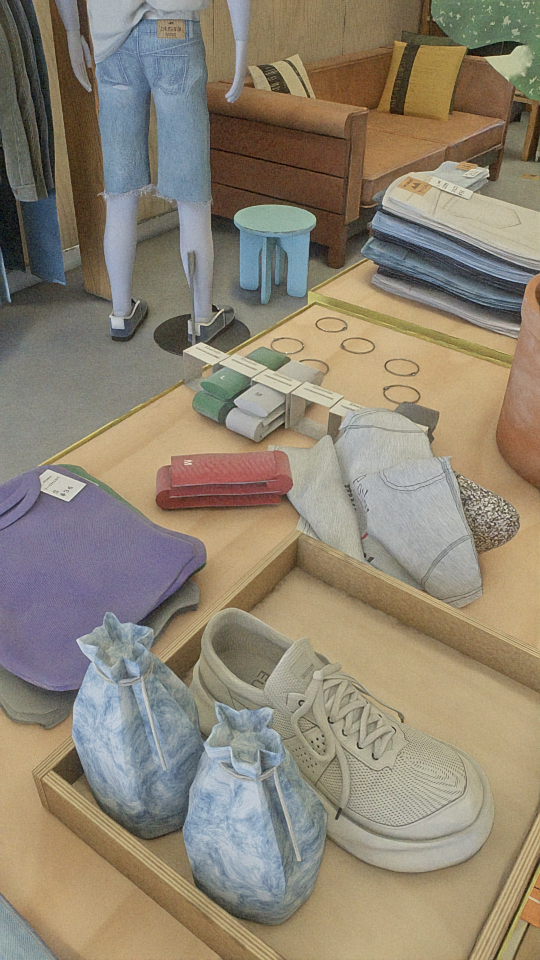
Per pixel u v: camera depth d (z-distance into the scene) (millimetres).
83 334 2937
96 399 2562
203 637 654
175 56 2253
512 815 643
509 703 735
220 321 2913
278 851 500
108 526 865
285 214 3126
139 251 3635
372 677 756
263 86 3522
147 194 3663
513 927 576
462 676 760
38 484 920
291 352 1310
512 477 1045
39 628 749
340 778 600
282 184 3463
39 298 3188
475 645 767
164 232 3849
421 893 590
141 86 2374
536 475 1014
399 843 582
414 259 1466
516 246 1309
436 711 726
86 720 574
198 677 688
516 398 1018
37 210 2627
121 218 2641
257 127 3392
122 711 543
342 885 594
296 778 517
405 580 869
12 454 2300
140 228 3699
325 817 541
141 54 2257
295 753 626
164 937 570
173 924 578
